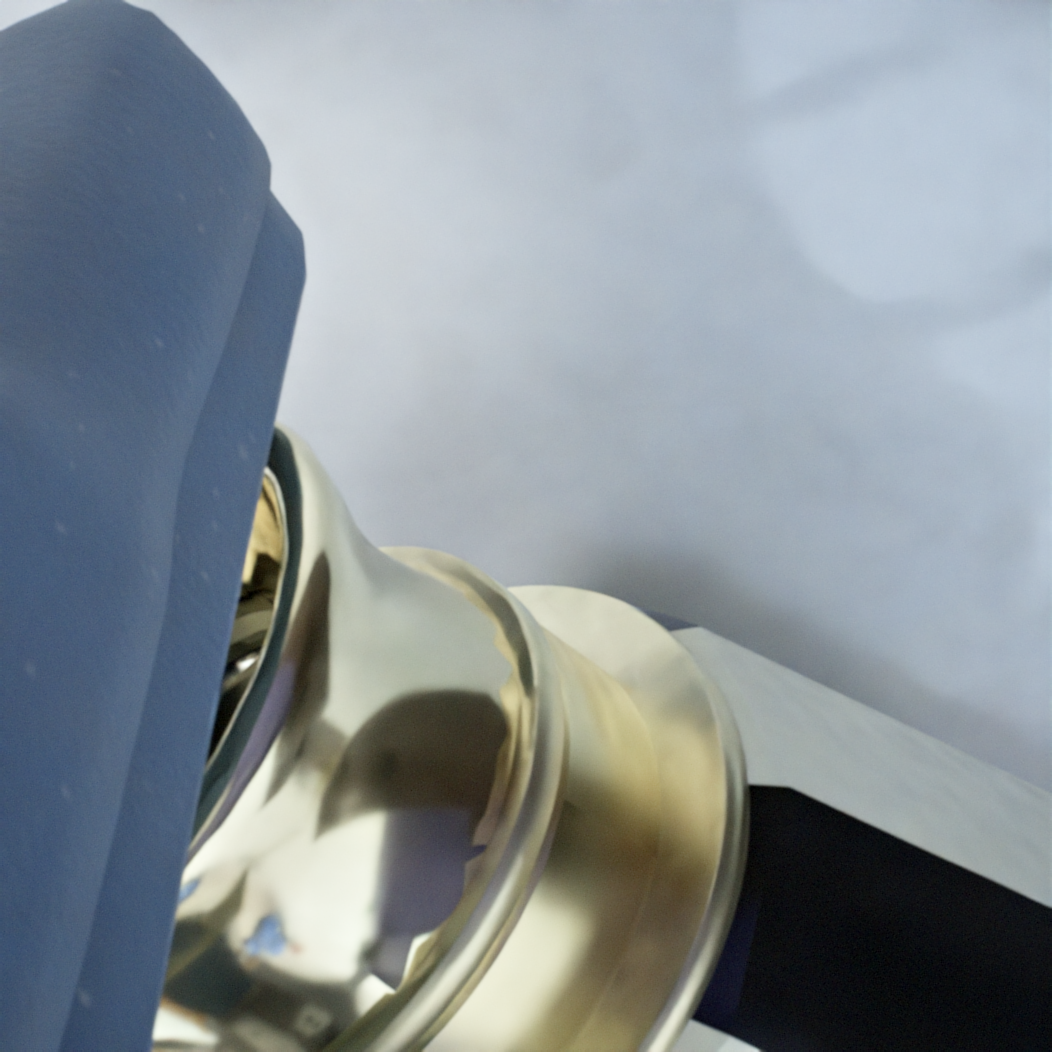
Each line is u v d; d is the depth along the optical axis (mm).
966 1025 65
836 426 95
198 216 57
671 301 92
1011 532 98
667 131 88
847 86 87
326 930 56
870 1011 63
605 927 60
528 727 60
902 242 91
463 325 92
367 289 92
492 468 96
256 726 53
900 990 64
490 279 91
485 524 98
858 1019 62
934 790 71
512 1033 59
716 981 60
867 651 101
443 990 57
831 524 98
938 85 87
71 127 56
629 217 90
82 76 58
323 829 55
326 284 91
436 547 98
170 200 56
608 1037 59
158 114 59
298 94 87
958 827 70
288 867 55
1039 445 96
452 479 96
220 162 60
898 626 101
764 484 97
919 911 65
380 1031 57
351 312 92
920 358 94
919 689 103
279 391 59
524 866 58
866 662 102
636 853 62
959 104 87
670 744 65
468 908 57
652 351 93
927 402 95
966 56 86
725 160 89
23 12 85
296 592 55
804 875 63
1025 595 100
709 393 94
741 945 60
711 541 98
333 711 55
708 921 60
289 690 53
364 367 93
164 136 58
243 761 52
